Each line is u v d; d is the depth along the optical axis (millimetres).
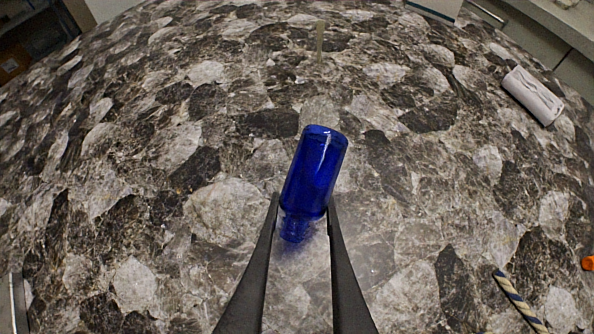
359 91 310
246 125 285
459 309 178
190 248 216
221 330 91
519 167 251
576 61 381
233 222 230
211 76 331
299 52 352
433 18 426
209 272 205
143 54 377
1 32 1278
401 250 212
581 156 257
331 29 386
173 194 244
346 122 285
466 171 251
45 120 312
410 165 256
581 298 162
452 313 177
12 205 230
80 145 280
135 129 289
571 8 424
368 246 216
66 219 225
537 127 285
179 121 292
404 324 177
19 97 357
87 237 215
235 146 271
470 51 374
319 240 220
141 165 261
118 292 189
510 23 485
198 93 315
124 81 342
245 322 96
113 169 259
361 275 203
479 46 387
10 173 258
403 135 276
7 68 1503
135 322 176
